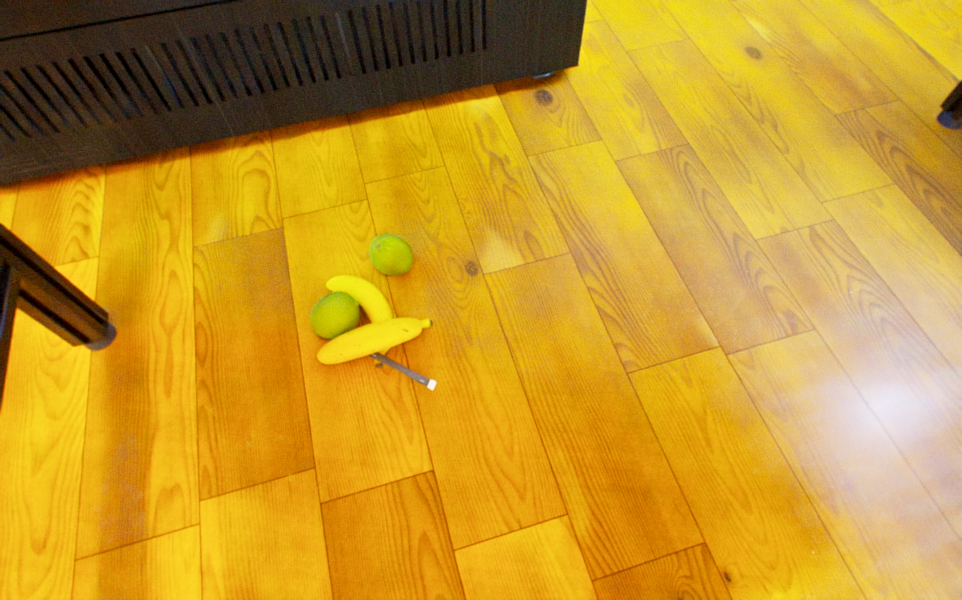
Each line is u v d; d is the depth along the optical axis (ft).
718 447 2.278
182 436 2.322
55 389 2.436
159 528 2.135
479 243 2.829
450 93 3.426
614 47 3.645
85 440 2.316
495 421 2.344
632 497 2.180
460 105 3.369
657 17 3.810
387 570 2.053
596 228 2.872
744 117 3.289
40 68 2.964
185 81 2.992
